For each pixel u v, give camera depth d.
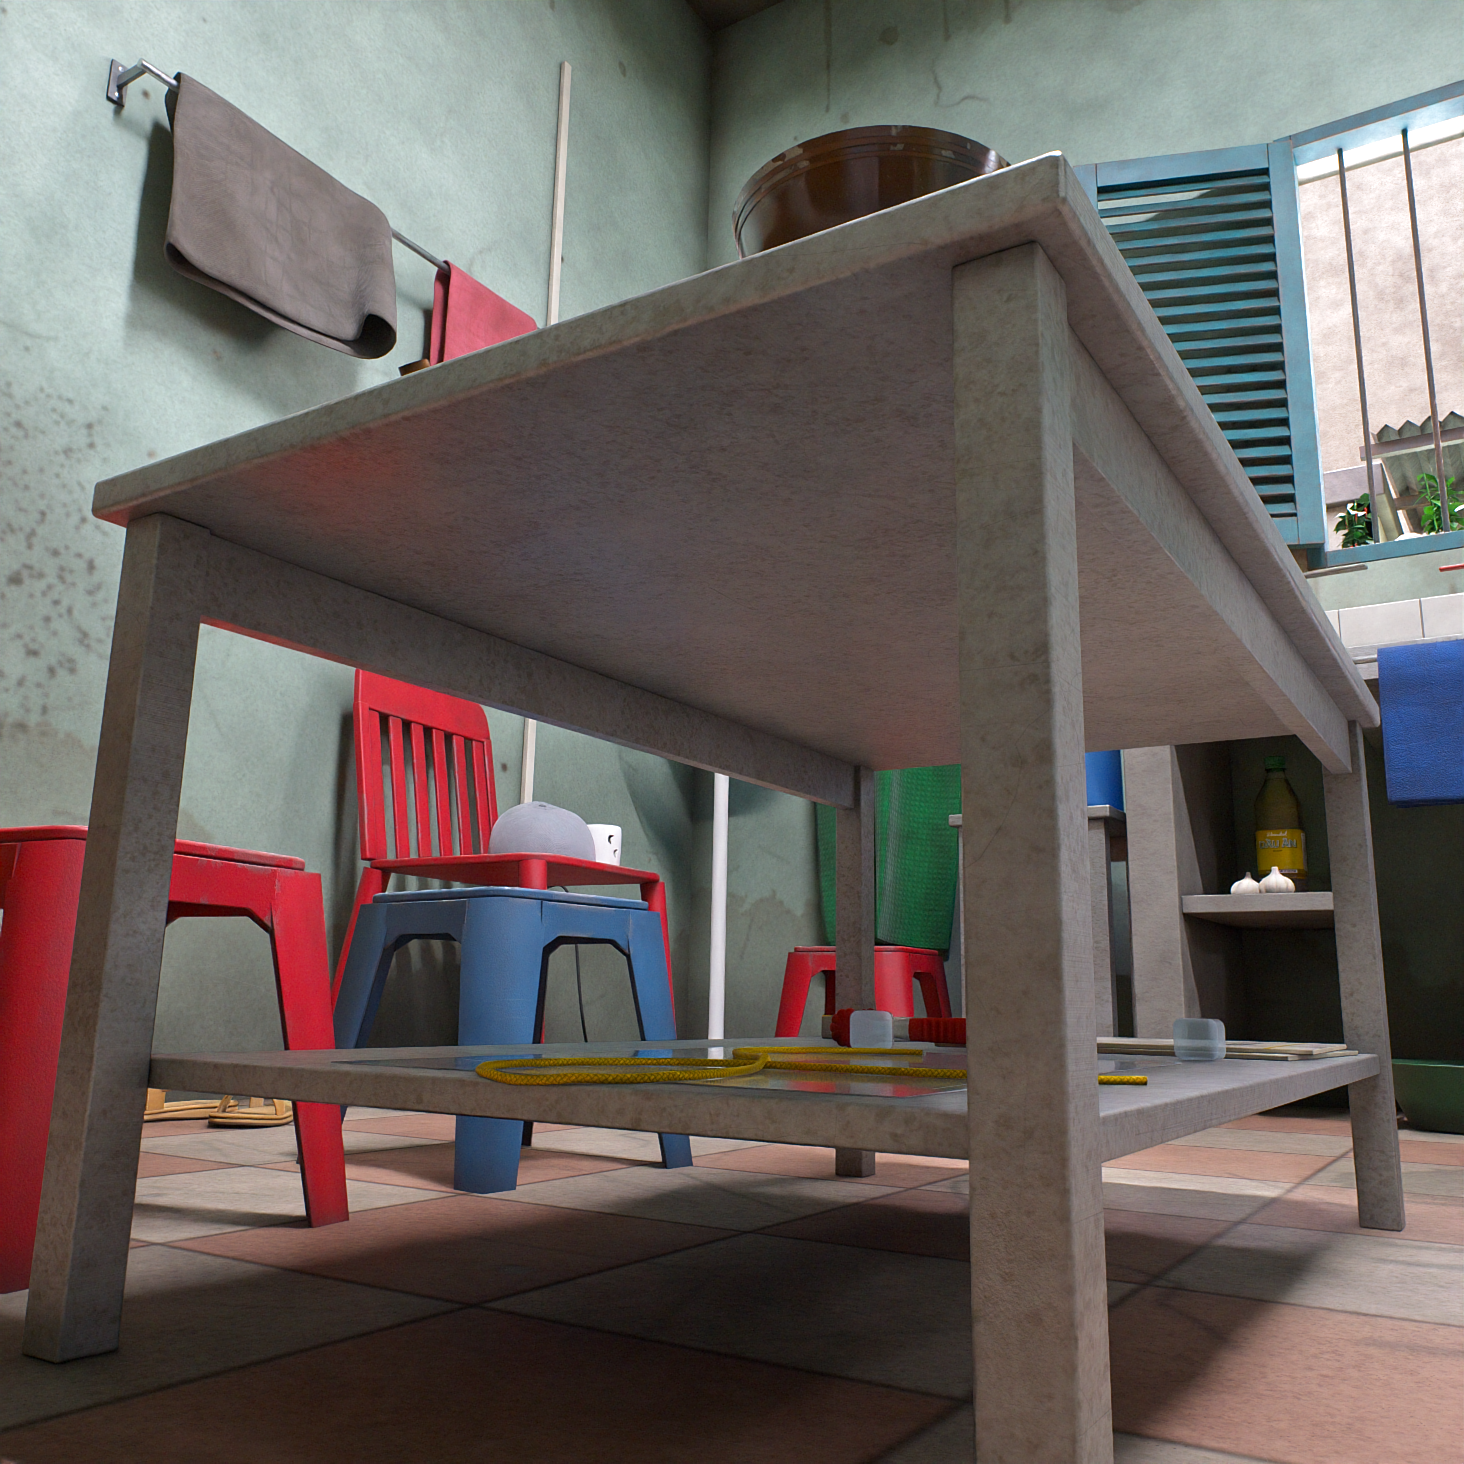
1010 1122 0.375
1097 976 2.161
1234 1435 0.528
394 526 0.703
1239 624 0.720
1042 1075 0.373
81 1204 0.612
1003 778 0.397
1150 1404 0.568
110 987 0.635
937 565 0.748
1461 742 1.811
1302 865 2.262
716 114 3.704
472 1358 0.619
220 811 2.096
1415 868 2.367
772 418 0.564
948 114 3.261
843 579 0.776
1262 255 2.746
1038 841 0.387
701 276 0.487
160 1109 1.701
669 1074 0.518
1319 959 2.425
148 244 2.086
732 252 3.569
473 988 1.220
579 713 0.986
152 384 2.067
